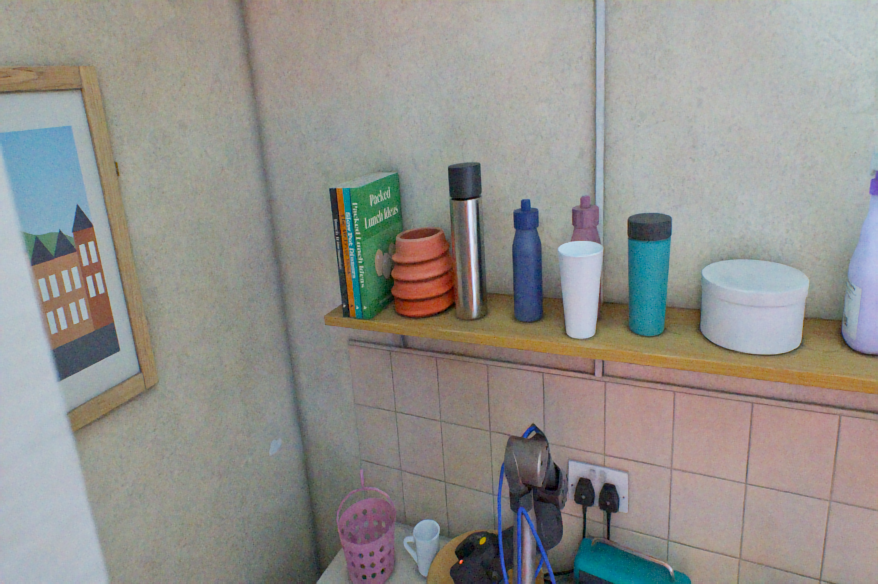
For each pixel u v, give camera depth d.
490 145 1.213
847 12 0.879
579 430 1.272
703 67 0.989
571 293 1.004
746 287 0.901
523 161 1.187
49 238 1.017
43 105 0.999
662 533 1.237
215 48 1.367
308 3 1.344
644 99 1.047
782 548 1.122
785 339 0.890
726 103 0.986
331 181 1.443
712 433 1.131
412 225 1.358
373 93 1.320
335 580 1.456
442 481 1.506
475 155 1.236
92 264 1.093
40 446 0.220
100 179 1.098
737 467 1.124
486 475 1.429
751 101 0.968
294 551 1.733
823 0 0.889
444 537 1.549
